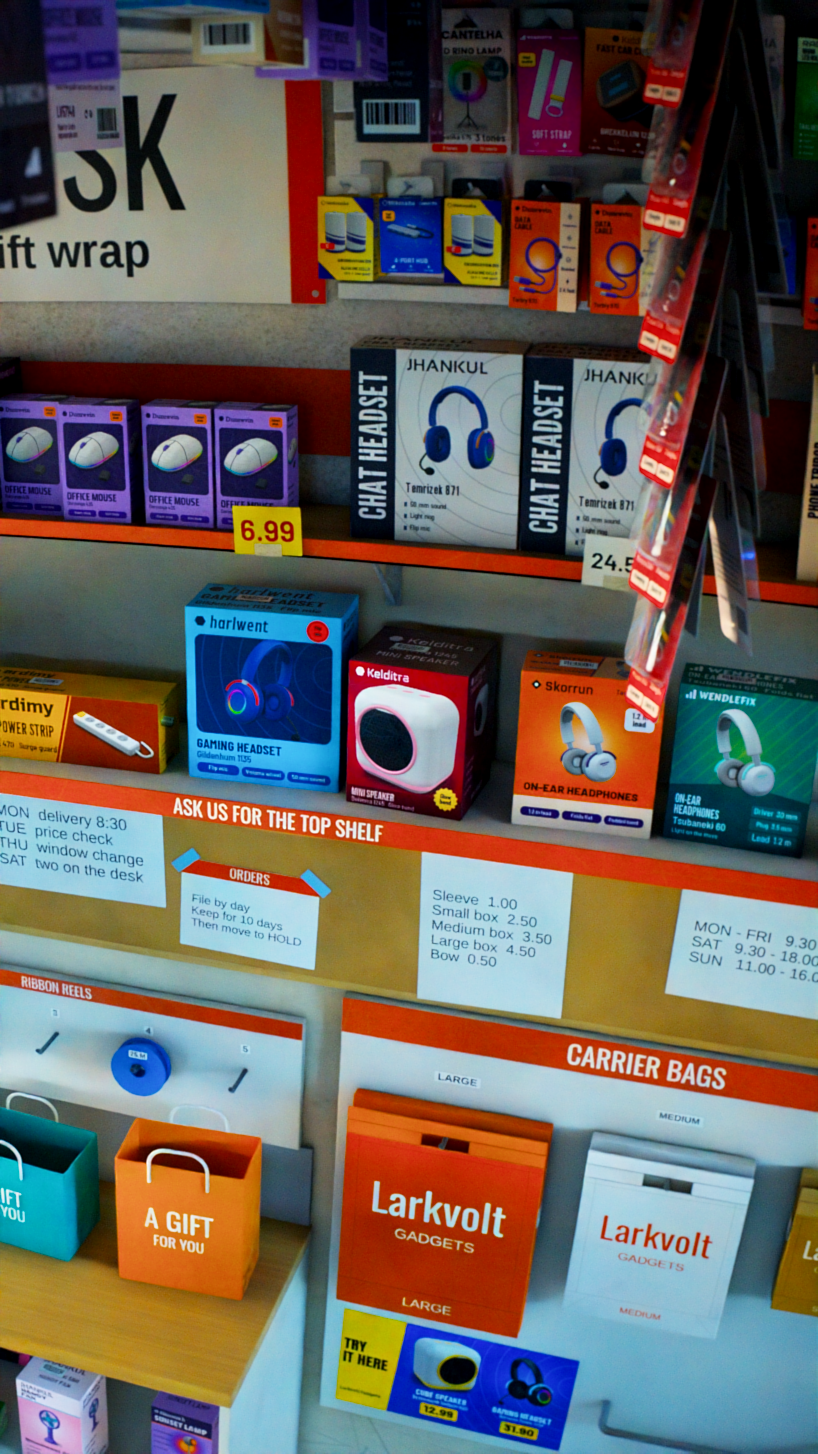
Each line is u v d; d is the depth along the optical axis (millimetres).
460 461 1781
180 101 1860
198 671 2011
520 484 1784
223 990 2428
